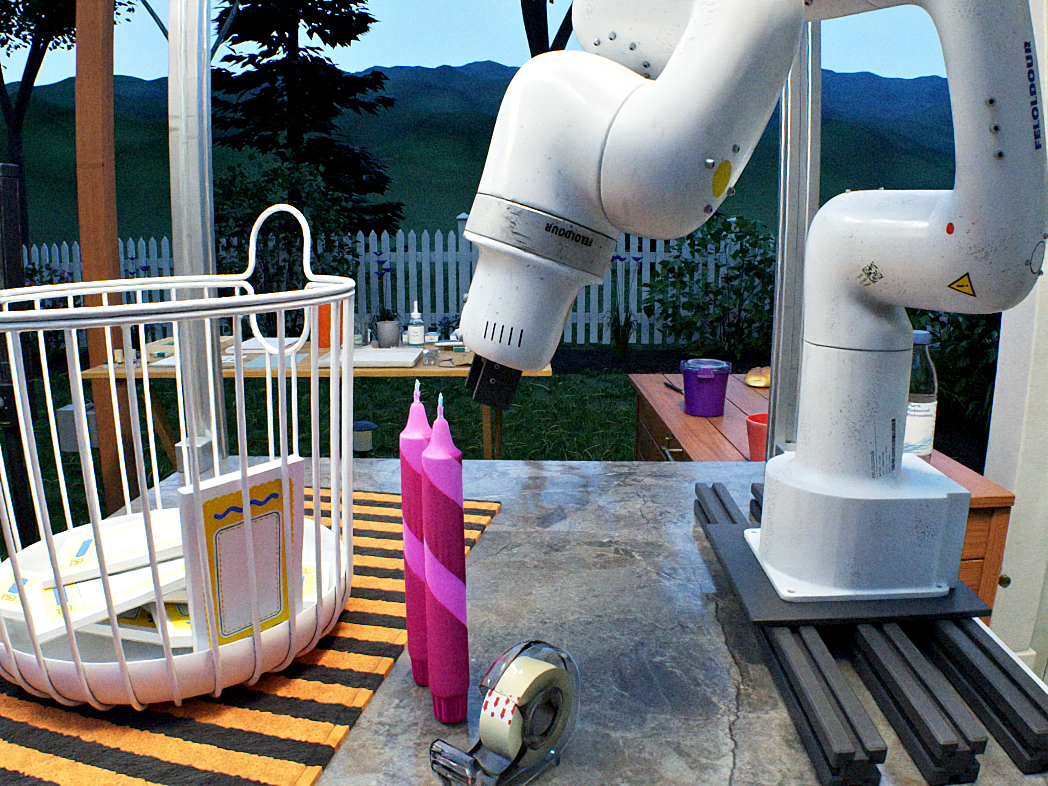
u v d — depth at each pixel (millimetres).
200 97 883
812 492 527
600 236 379
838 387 525
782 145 889
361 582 632
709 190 349
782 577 552
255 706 453
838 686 428
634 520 786
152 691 417
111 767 383
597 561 687
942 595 520
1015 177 396
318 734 429
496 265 382
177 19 856
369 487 887
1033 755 371
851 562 521
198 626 435
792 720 446
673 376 2369
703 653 529
